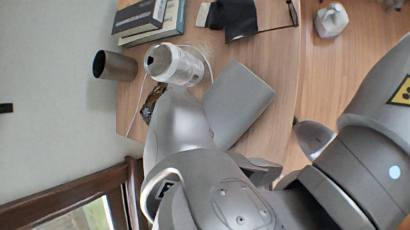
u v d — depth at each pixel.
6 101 0.172
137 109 0.410
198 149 0.075
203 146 0.089
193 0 0.314
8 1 0.111
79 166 0.371
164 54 0.218
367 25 0.618
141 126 0.412
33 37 0.197
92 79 0.379
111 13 0.372
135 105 0.415
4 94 0.165
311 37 0.803
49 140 0.282
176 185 0.058
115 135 0.494
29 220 0.201
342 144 0.057
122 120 0.446
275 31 0.256
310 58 0.827
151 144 0.106
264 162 0.135
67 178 0.333
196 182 0.055
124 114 0.439
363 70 0.686
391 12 0.502
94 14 0.323
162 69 0.221
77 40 0.305
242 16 0.272
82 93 0.358
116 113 0.456
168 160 0.069
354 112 0.055
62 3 0.230
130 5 0.303
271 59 0.267
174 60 0.219
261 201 0.052
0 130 0.163
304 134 0.376
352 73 0.723
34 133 0.243
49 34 0.231
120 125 0.453
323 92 0.819
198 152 0.073
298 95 0.887
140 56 0.393
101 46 0.379
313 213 0.056
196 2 0.312
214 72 0.314
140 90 0.402
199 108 0.117
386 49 0.584
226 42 0.288
